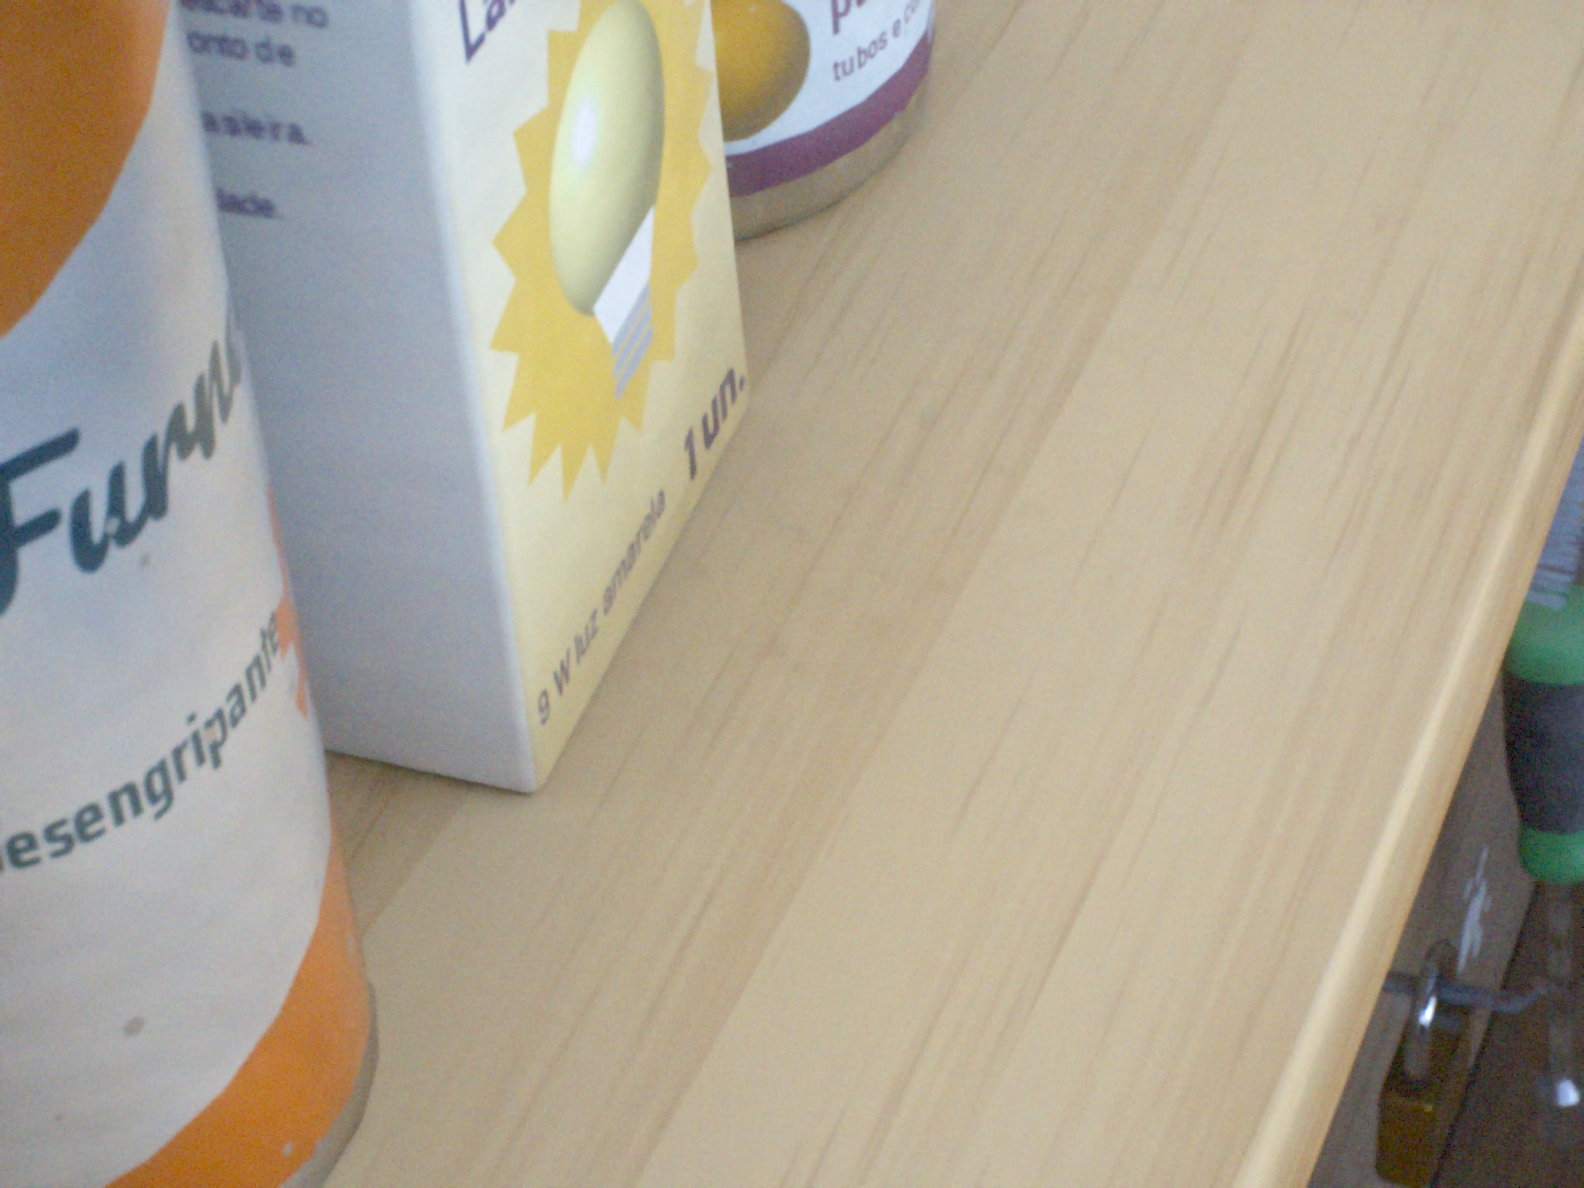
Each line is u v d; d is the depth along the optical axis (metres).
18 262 0.269
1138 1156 0.345
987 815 0.376
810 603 0.398
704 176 0.391
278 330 0.348
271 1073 0.333
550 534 0.368
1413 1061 1.058
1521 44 0.458
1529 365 0.417
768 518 0.407
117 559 0.290
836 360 0.424
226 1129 0.331
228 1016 0.324
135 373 0.283
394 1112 0.354
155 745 0.302
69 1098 0.319
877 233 0.440
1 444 0.277
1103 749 0.381
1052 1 0.469
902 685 0.389
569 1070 0.356
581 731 0.387
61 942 0.308
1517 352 0.419
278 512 0.364
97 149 0.271
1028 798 0.377
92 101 0.269
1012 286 0.432
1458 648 0.388
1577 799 1.176
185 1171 0.330
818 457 0.413
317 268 0.341
